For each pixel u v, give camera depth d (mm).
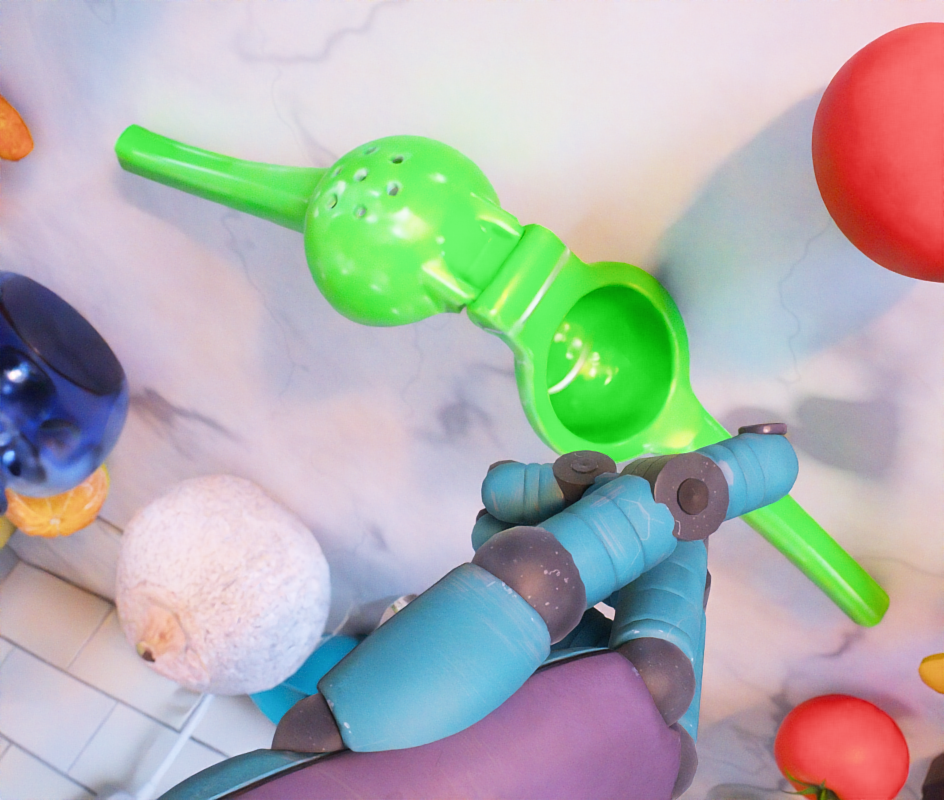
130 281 569
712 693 578
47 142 512
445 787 192
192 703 953
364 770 191
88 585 1077
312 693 695
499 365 460
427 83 366
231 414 621
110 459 777
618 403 391
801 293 350
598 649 216
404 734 196
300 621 628
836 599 423
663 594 231
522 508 273
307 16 370
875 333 346
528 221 390
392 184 347
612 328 393
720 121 319
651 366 387
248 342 552
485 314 342
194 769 905
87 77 458
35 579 1119
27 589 1113
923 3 260
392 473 575
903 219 243
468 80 356
